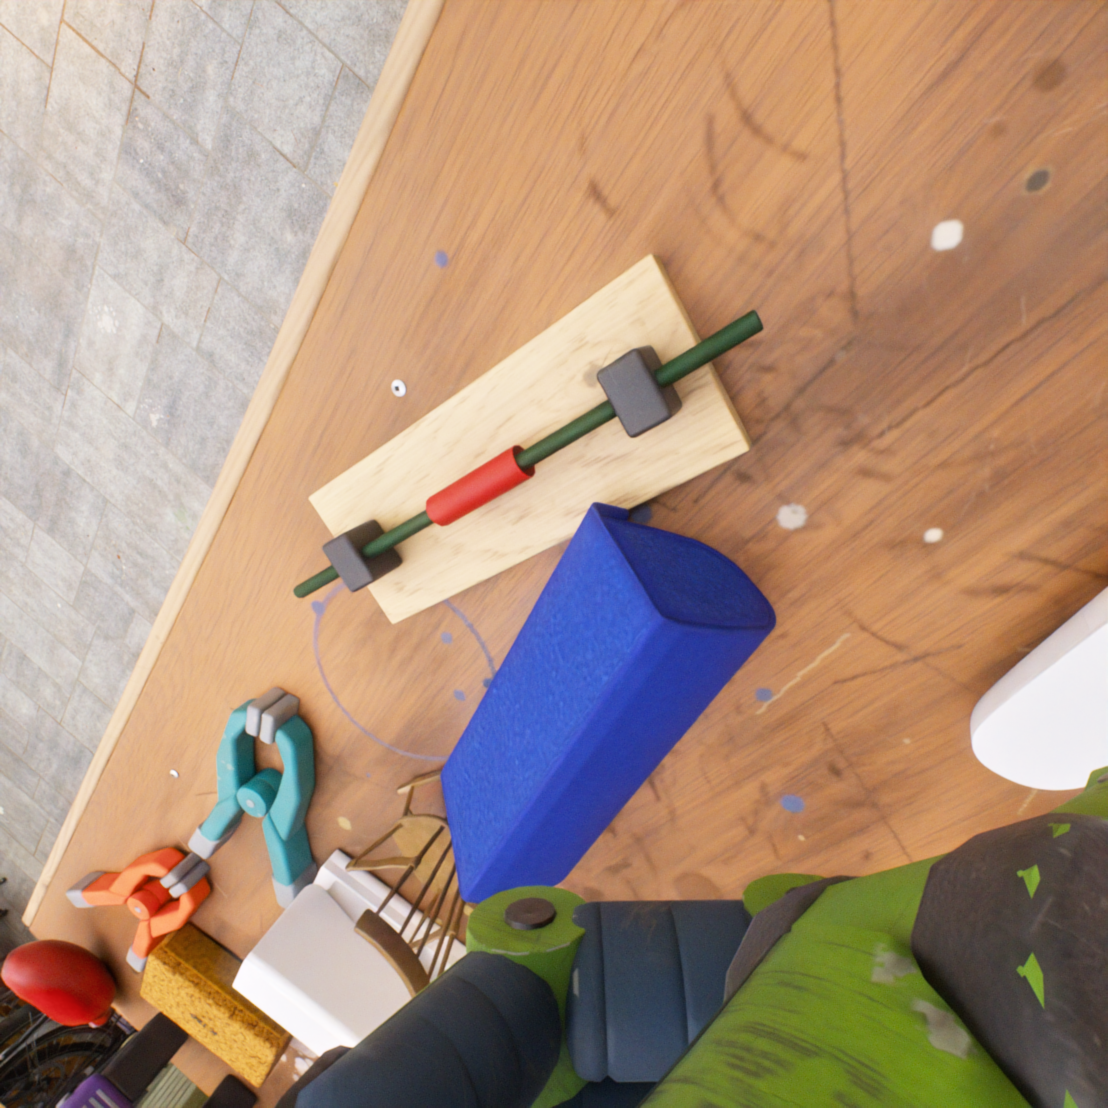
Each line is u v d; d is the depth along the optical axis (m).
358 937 0.345
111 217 1.370
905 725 0.226
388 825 0.355
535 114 0.195
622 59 0.182
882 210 0.174
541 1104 0.061
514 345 0.224
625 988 0.061
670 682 0.185
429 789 0.332
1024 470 0.185
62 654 2.087
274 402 0.275
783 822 0.259
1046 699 0.180
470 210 0.213
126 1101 0.501
